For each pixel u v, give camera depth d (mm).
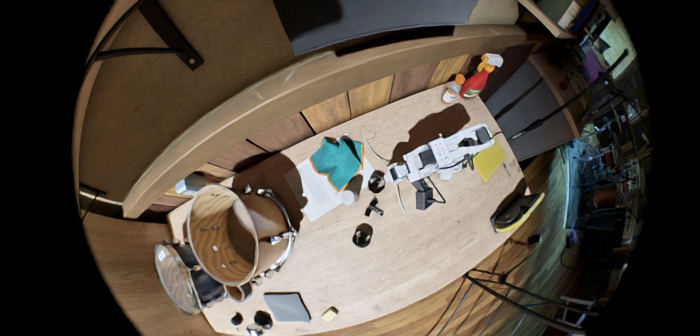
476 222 468
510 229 365
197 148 263
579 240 955
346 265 443
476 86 508
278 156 539
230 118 270
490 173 508
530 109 857
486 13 311
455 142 329
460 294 1021
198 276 287
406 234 468
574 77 655
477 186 501
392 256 449
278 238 347
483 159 521
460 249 445
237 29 169
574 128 538
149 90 130
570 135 582
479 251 438
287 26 138
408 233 468
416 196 367
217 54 182
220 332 319
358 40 300
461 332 869
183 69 159
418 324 952
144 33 60
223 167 459
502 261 1077
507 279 1009
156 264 226
